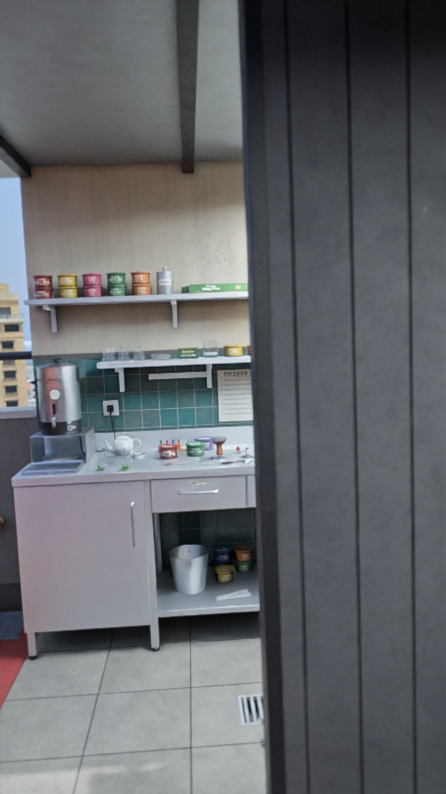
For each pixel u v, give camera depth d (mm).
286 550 1321
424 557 1341
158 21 1856
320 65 1228
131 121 2711
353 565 1333
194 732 2418
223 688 2710
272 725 1356
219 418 3531
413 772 1390
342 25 1223
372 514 1325
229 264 3457
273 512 1309
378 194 1259
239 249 3452
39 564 2954
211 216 3425
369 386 1297
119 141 2982
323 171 1248
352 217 1261
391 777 1387
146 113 2620
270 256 1259
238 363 3512
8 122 2661
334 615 1342
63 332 3440
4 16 1791
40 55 2046
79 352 3455
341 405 1297
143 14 1812
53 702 2655
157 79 2276
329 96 1235
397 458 1316
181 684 2753
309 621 1340
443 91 1247
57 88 2321
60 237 3389
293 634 1341
